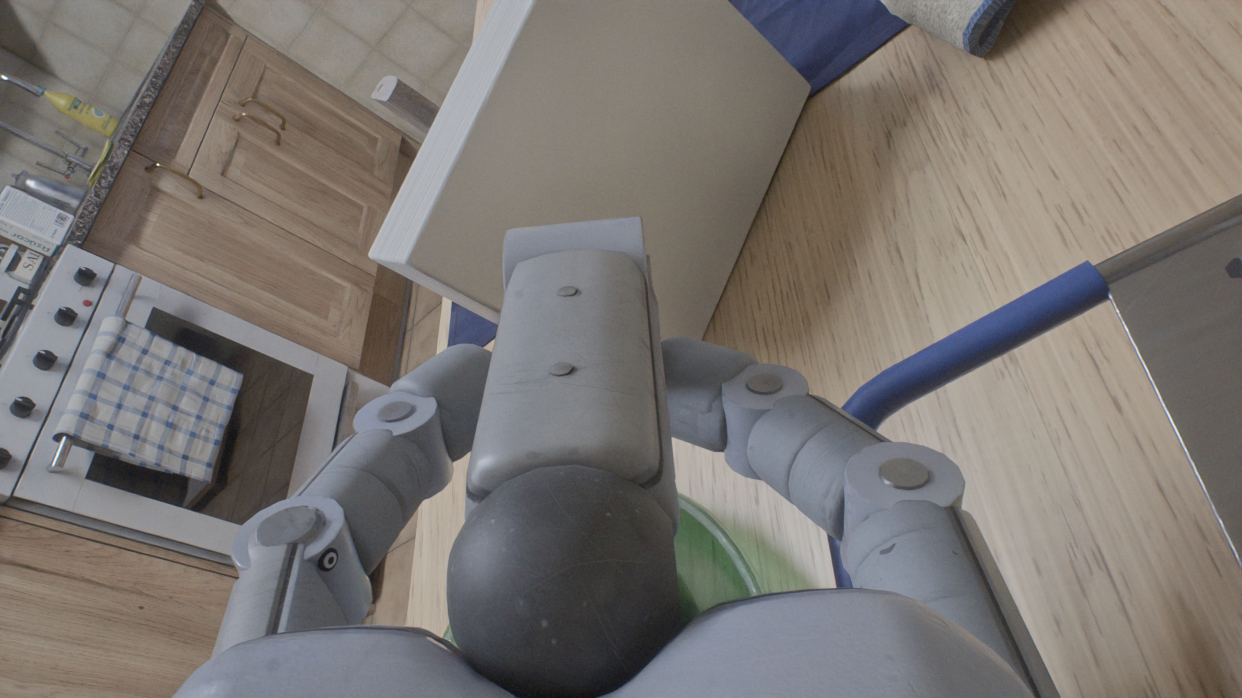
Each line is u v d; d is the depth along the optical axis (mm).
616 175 291
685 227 313
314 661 56
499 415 72
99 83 2696
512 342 82
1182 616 175
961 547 110
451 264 260
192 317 1920
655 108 296
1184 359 141
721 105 314
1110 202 226
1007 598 103
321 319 2249
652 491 68
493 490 67
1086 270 157
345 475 138
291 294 2214
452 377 163
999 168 258
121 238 1926
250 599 114
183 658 1600
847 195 303
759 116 326
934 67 297
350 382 2140
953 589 103
